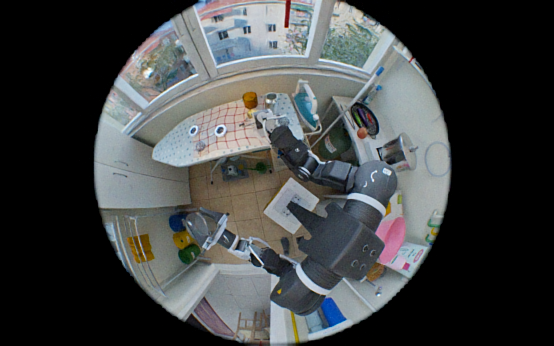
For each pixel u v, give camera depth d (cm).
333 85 62.3
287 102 58.6
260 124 30.6
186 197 116.1
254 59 39.9
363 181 18.5
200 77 40.2
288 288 12.6
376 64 36.6
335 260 11.0
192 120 56.8
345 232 13.8
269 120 29.2
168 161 51.0
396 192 50.0
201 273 80.8
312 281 12.2
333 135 102.6
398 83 32.0
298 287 12.4
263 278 105.6
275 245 118.4
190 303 32.4
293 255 114.7
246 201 130.8
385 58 27.2
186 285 51.4
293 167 34.0
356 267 9.9
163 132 66.9
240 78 46.9
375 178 16.9
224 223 32.5
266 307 87.8
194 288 53.1
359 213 15.6
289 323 22.9
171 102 45.6
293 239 120.1
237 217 126.2
